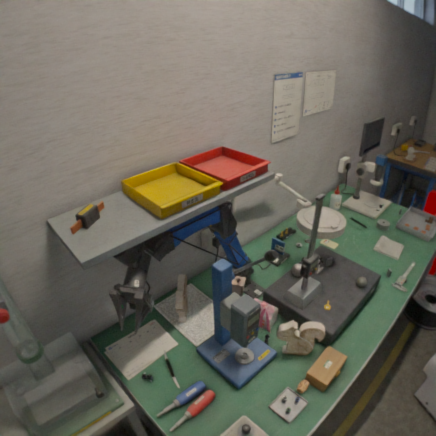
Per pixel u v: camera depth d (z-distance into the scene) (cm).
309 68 135.6
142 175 95.1
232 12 95.1
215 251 139.8
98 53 73.1
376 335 104.6
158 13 78.9
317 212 92.8
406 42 211.2
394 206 182.2
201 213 93.9
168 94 92.7
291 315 109.2
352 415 150.1
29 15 57.4
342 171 194.8
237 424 75.7
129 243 73.0
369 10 154.4
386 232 159.1
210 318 115.0
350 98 174.1
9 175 69.9
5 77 60.2
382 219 164.5
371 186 260.3
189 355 101.9
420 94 283.5
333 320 102.2
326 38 135.9
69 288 94.7
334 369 89.6
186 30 87.2
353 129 192.0
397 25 188.9
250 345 101.9
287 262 141.6
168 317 115.7
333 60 146.9
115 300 77.9
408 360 175.4
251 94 117.0
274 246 141.6
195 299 123.4
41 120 70.4
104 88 78.4
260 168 100.0
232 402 87.2
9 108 63.8
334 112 166.6
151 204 81.1
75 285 95.9
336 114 169.0
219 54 99.2
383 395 157.7
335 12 133.0
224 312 89.7
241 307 84.1
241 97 114.0
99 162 86.2
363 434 139.5
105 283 104.2
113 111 82.9
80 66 71.5
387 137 246.9
